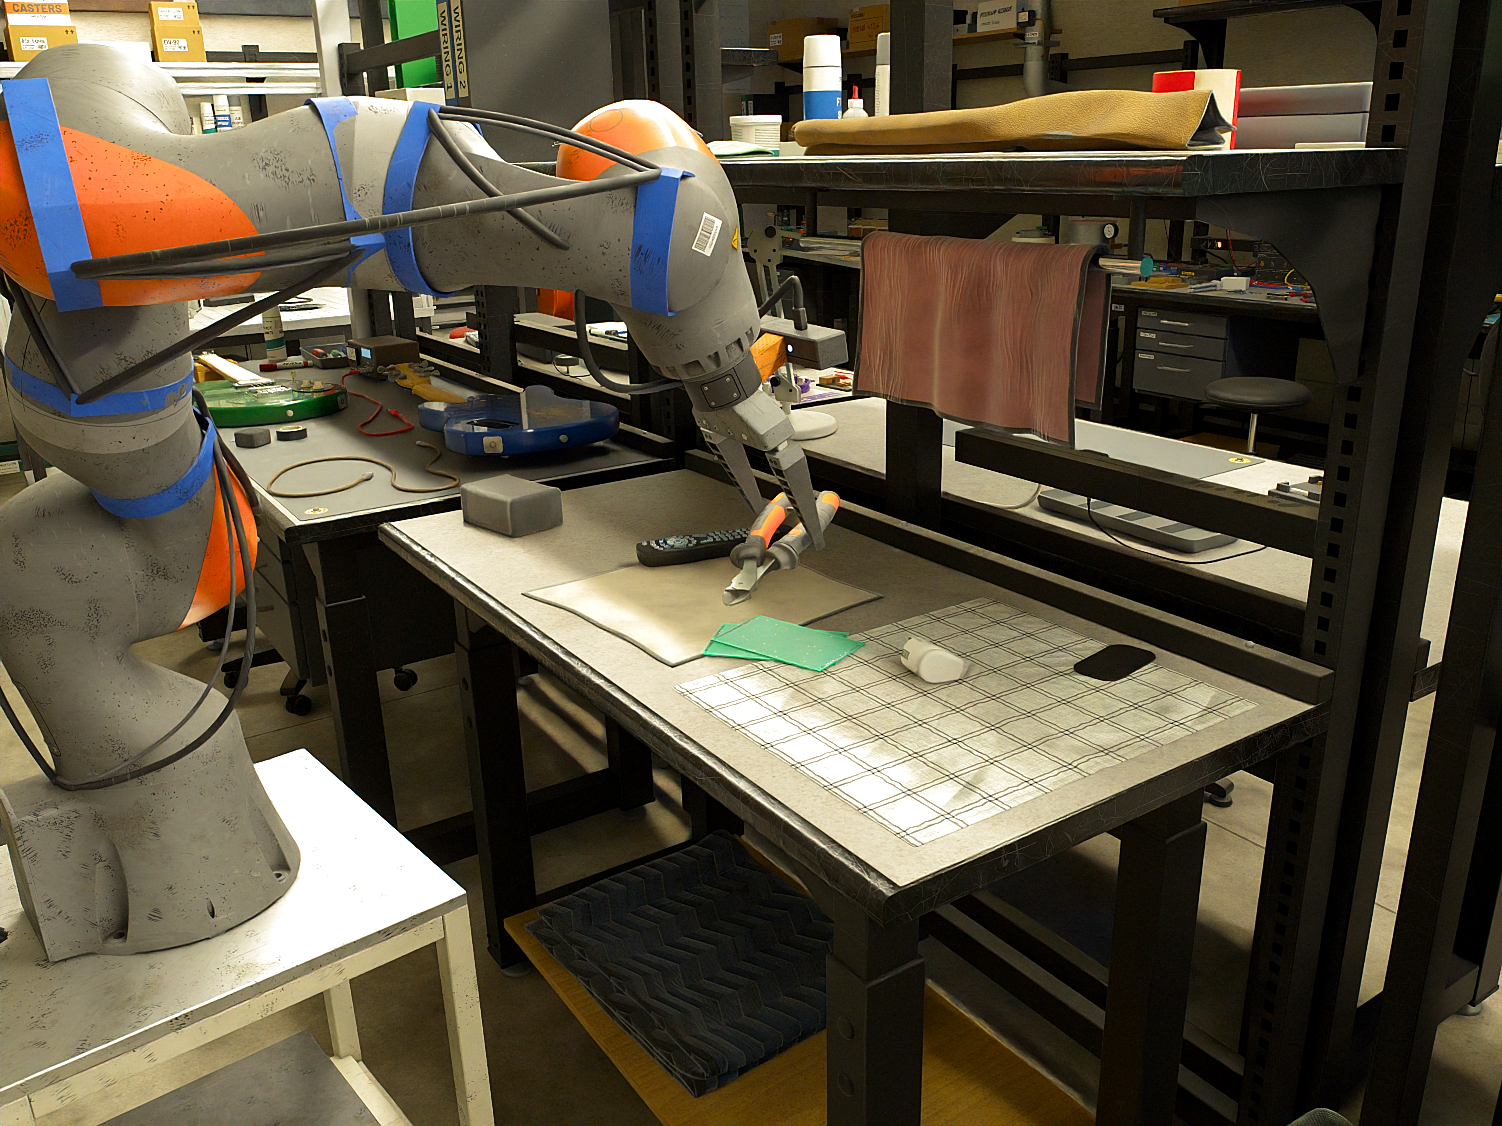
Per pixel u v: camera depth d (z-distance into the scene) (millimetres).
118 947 1150
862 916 1074
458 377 3030
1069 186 978
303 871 1283
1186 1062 1583
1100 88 5632
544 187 843
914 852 969
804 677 1292
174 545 1087
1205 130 1013
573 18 2069
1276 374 4614
